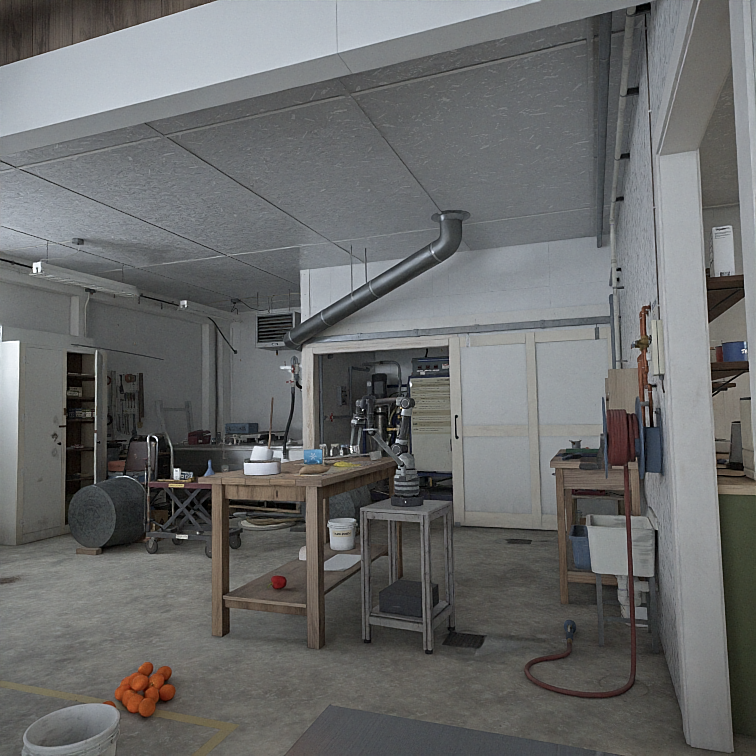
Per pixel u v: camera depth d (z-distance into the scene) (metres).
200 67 2.461
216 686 2.628
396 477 3.188
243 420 9.657
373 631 3.245
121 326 7.736
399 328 6.532
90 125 2.758
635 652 2.675
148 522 5.234
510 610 3.541
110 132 3.557
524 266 6.109
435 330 6.317
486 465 6.082
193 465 7.564
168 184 4.362
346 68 2.341
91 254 6.159
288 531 6.066
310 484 3.016
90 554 5.218
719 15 1.439
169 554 5.166
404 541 5.484
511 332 6.122
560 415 5.853
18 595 4.064
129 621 3.491
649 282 2.796
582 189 4.629
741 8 0.990
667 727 2.224
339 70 2.353
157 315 8.384
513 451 5.994
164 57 2.530
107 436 7.415
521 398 5.993
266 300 8.831
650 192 2.595
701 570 2.111
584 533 4.029
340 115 3.404
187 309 7.705
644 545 2.905
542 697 2.468
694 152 2.186
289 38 2.317
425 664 2.809
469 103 3.302
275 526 6.191
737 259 4.178
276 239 5.775
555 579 4.168
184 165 4.039
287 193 4.582
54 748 1.695
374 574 4.386
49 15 2.832
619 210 5.089
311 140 3.706
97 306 7.375
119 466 6.599
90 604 3.828
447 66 2.945
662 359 2.238
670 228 2.201
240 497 3.242
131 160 3.946
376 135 3.644
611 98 3.284
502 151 3.920
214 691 2.581
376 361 8.028
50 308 6.736
